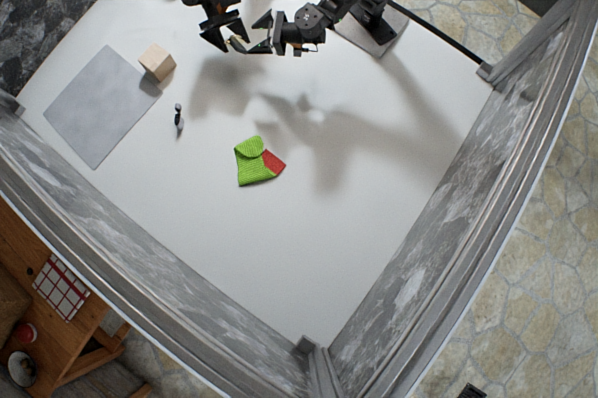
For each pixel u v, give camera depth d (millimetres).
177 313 478
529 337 1851
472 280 460
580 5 551
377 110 1112
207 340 458
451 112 1112
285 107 1113
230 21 987
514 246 1944
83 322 1147
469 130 1102
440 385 1815
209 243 1043
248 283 1024
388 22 1149
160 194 1067
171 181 1074
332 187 1071
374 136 1097
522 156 490
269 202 1063
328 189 1070
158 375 1825
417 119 1107
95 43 1159
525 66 884
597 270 1913
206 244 1042
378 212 1058
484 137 890
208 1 949
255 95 1120
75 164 1084
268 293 1019
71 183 883
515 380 1808
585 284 1899
